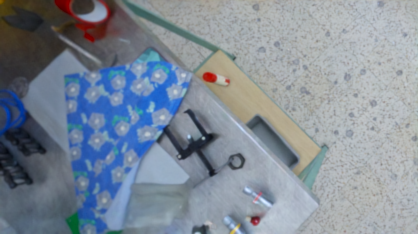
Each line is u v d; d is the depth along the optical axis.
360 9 1.483
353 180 1.410
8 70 0.547
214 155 0.533
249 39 1.470
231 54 1.420
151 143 0.520
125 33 0.553
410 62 1.459
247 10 1.483
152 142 0.521
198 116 0.539
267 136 1.227
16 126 0.532
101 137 0.529
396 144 1.425
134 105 0.535
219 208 0.525
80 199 0.511
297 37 1.471
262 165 0.531
